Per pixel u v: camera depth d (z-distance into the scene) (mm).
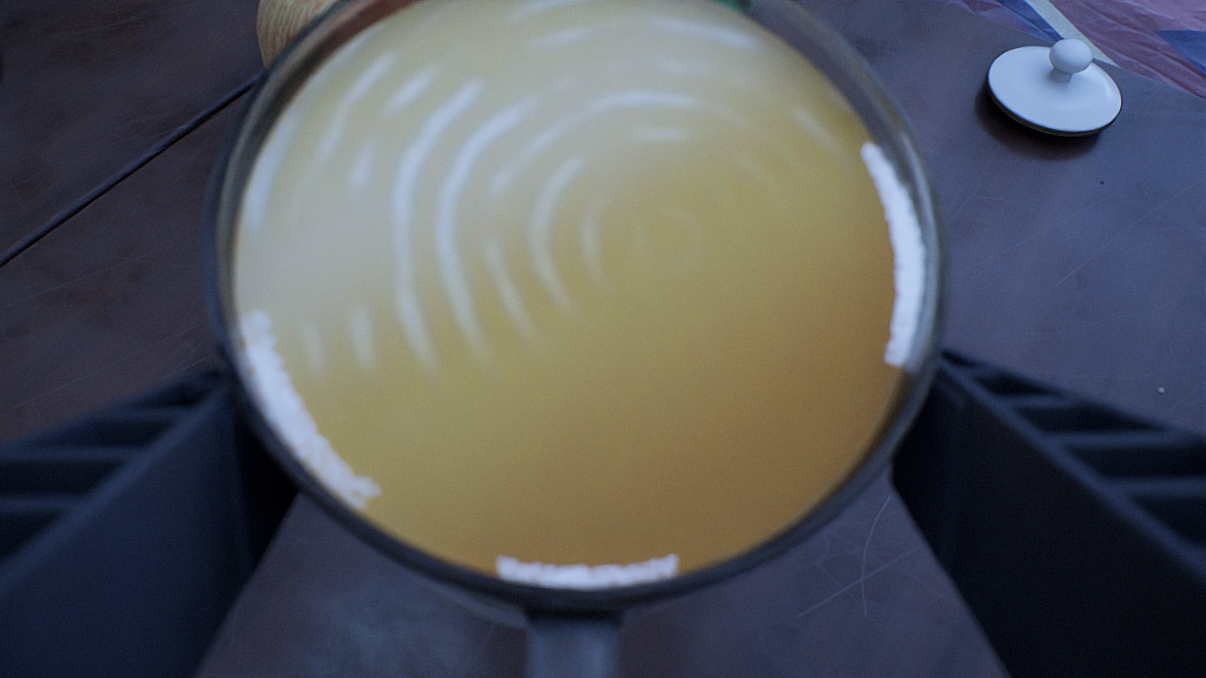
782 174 119
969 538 98
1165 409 276
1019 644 87
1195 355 288
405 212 113
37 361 278
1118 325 295
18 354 280
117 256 304
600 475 102
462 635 232
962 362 110
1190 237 318
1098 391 280
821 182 119
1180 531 75
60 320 288
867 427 107
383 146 116
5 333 284
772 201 117
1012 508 88
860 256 115
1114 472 85
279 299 107
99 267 301
